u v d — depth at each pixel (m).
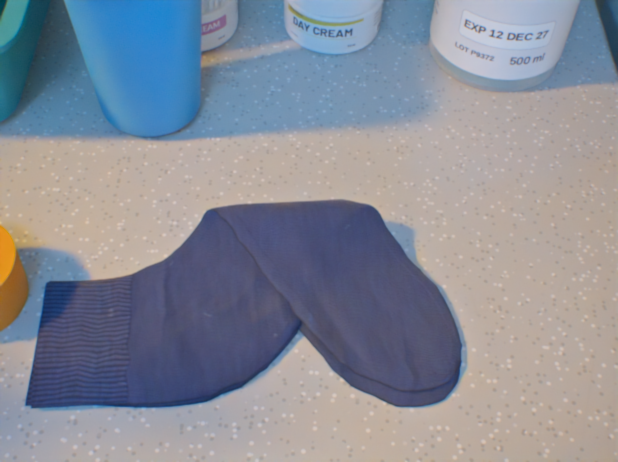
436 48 0.452
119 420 0.320
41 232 0.376
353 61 0.458
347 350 0.338
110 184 0.395
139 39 0.359
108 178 0.398
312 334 0.344
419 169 0.409
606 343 0.349
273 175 0.403
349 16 0.441
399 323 0.347
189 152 0.410
